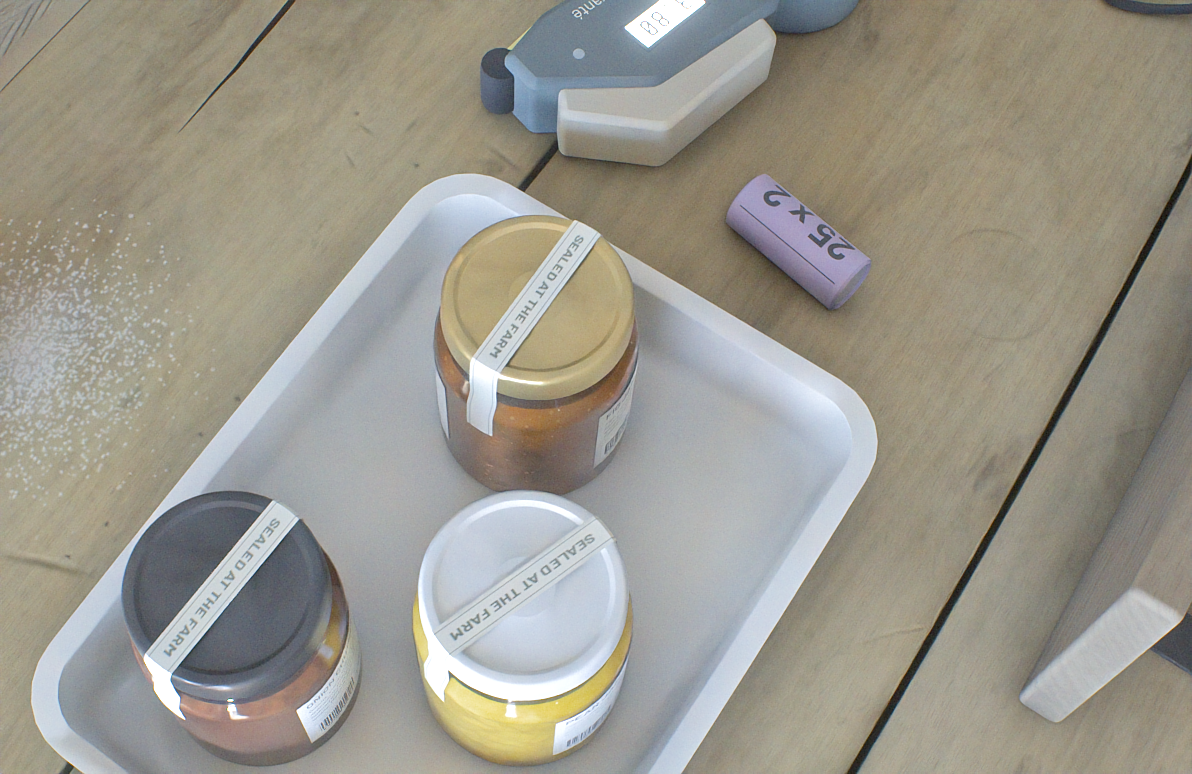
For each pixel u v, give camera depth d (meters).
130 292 0.675
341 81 0.725
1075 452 0.662
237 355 0.665
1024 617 0.630
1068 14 0.760
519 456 0.600
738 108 0.727
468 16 0.743
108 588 0.584
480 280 0.570
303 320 0.673
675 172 0.711
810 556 0.601
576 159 0.711
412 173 0.705
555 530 0.532
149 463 0.643
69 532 0.629
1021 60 0.746
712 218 0.701
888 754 0.605
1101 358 0.681
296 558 0.524
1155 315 0.691
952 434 0.663
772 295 0.687
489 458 0.611
